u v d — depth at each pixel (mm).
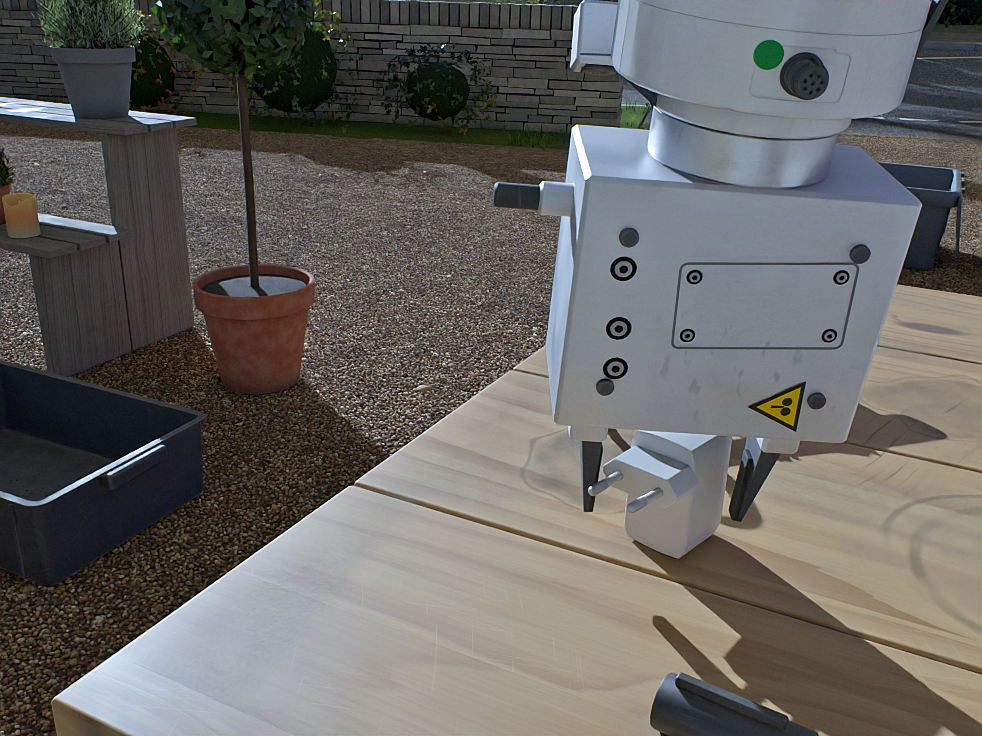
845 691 312
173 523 1833
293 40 2130
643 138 319
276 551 380
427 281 3388
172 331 2776
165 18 2051
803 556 387
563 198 309
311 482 1998
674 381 316
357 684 309
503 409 515
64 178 4906
